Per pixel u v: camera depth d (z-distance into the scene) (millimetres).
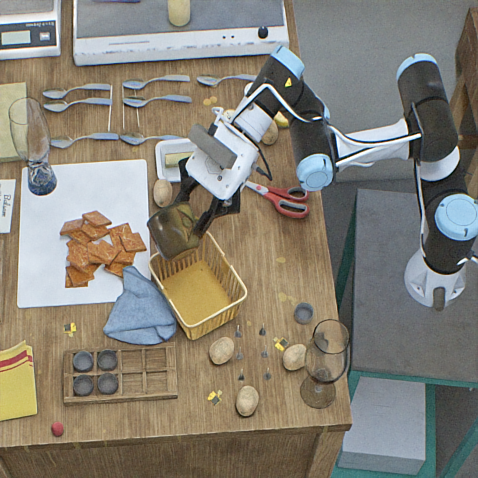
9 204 1709
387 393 2209
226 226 1681
